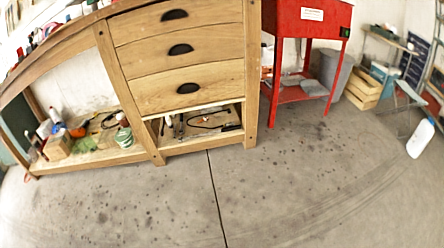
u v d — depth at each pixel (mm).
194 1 466
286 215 709
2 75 563
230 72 683
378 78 1274
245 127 911
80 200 785
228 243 640
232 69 675
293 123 1182
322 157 932
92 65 1038
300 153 977
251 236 655
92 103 1250
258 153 1013
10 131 657
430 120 547
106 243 605
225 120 1018
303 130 1120
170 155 957
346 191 735
